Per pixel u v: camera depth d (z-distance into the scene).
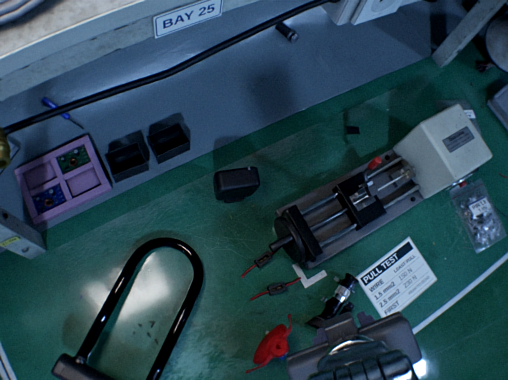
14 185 0.757
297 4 0.992
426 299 0.806
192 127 0.847
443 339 1.596
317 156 0.867
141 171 0.796
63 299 0.708
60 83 0.836
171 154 0.803
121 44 0.354
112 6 0.312
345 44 0.973
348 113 0.911
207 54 0.464
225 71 0.899
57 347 0.680
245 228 0.798
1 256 0.712
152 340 0.711
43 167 0.769
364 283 0.797
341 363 0.322
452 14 1.076
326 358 0.334
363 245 0.822
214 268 0.767
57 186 0.760
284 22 0.967
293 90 0.909
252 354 0.728
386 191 0.841
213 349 0.722
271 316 0.754
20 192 0.755
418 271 0.820
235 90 0.888
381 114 0.924
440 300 0.809
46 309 0.697
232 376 0.711
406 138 0.811
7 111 0.800
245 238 0.792
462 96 0.982
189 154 0.829
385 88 0.949
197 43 0.912
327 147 0.877
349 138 0.891
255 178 0.722
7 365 0.654
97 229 0.756
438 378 1.542
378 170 0.832
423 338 1.586
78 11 0.306
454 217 0.872
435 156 0.755
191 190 0.806
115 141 0.815
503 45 0.913
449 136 0.754
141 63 0.877
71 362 0.607
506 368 1.592
